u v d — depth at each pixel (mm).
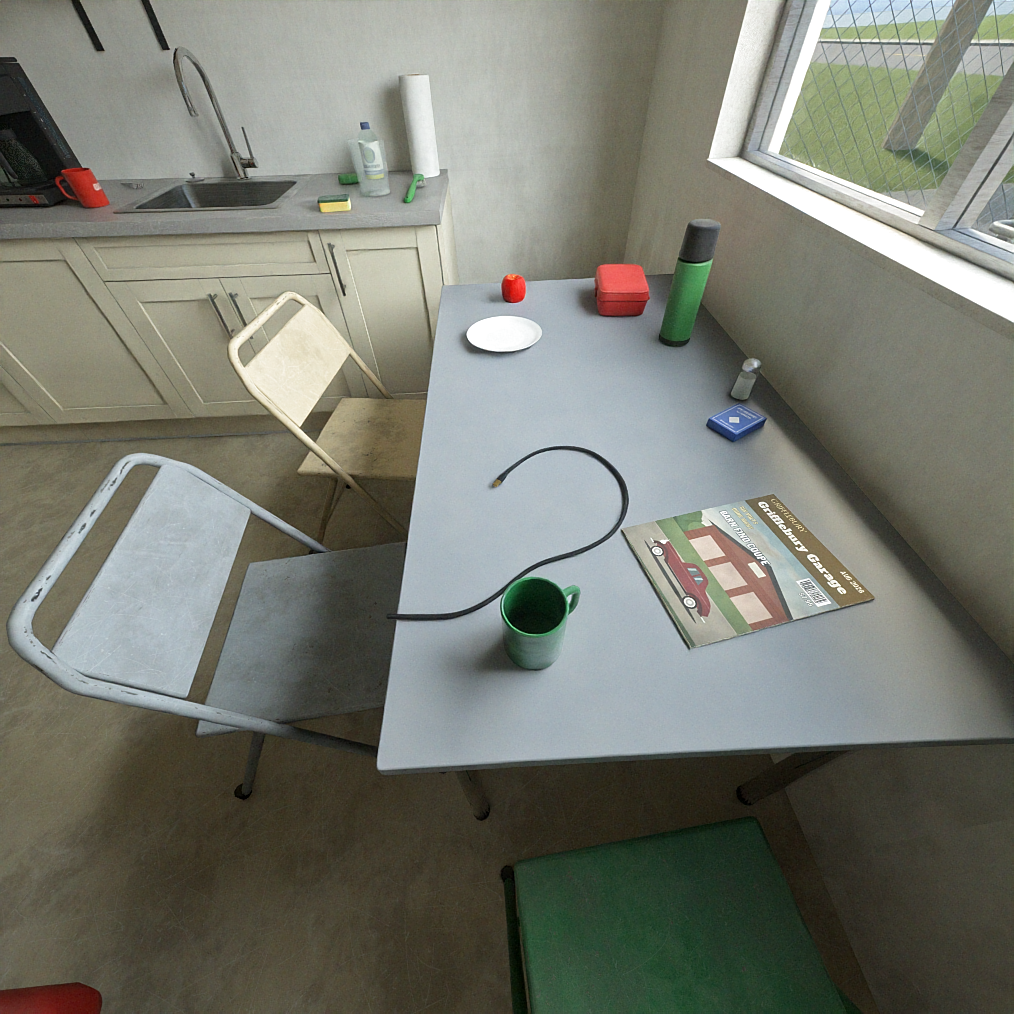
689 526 714
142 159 1784
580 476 809
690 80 1379
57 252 1493
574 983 578
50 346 1729
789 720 516
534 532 721
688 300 1042
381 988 882
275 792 1111
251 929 945
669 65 1524
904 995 790
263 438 2108
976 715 516
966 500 628
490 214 1964
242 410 1961
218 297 1613
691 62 1368
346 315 1678
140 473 1959
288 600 981
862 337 786
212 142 1753
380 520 1726
